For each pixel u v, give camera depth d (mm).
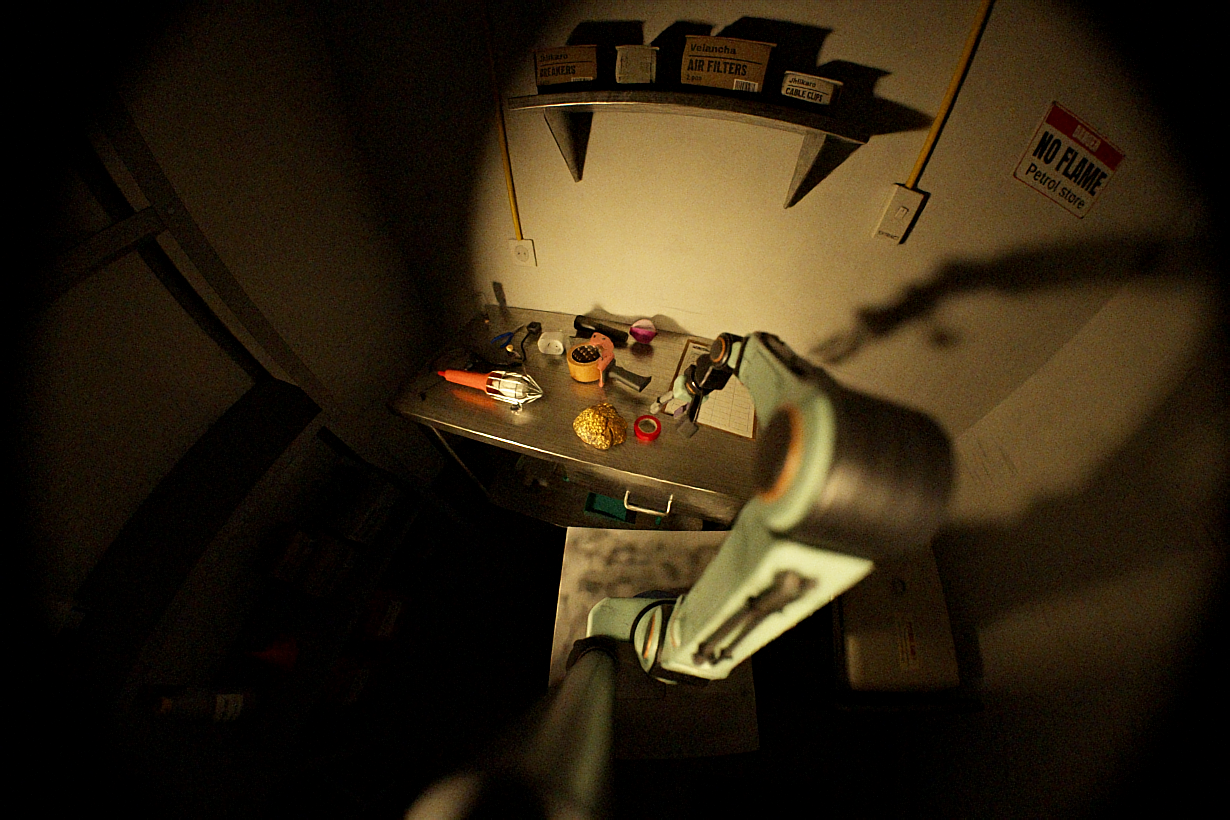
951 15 178
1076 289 360
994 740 359
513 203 654
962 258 460
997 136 273
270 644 428
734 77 307
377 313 826
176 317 301
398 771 610
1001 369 593
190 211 267
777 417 111
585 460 563
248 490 328
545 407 648
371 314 805
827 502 78
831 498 78
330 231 588
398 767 619
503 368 731
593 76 352
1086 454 381
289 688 405
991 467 669
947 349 627
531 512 1130
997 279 450
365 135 541
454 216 719
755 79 304
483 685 854
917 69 263
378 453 608
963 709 381
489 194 655
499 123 503
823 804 586
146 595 180
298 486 650
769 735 768
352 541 673
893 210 440
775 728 782
